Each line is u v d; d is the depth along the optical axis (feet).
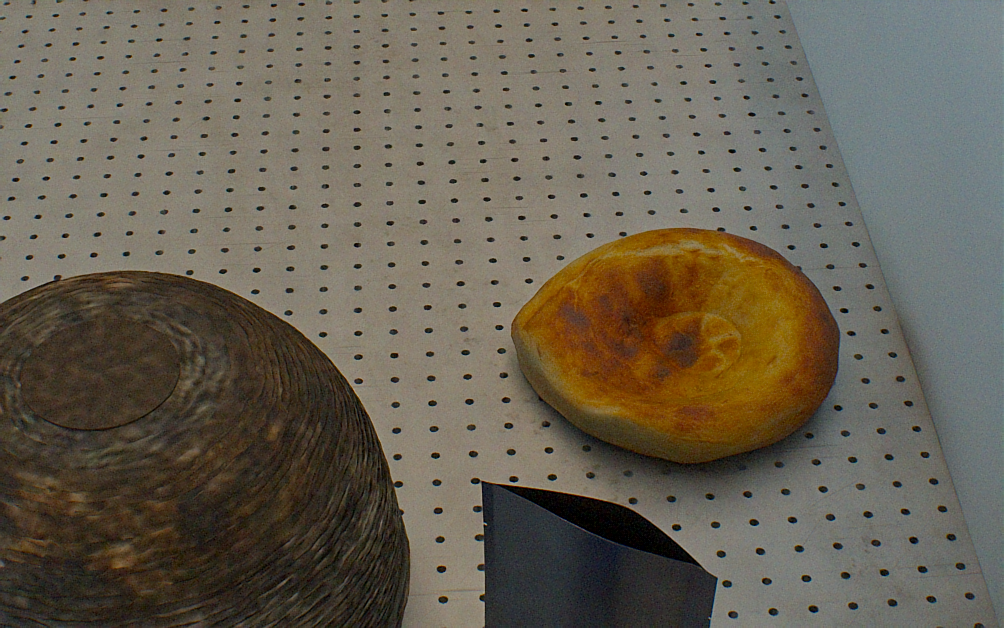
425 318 4.388
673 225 4.660
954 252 3.873
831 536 3.809
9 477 3.191
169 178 4.843
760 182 4.800
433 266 4.543
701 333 4.261
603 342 4.148
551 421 4.104
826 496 3.902
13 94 5.170
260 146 4.953
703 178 4.817
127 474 3.194
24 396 3.338
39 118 5.073
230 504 3.220
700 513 3.872
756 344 4.131
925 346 4.121
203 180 4.835
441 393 4.181
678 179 4.814
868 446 4.019
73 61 5.302
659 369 4.104
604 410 3.962
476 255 4.575
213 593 3.175
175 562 3.158
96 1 5.568
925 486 3.916
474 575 3.743
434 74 5.221
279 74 5.231
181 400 3.338
